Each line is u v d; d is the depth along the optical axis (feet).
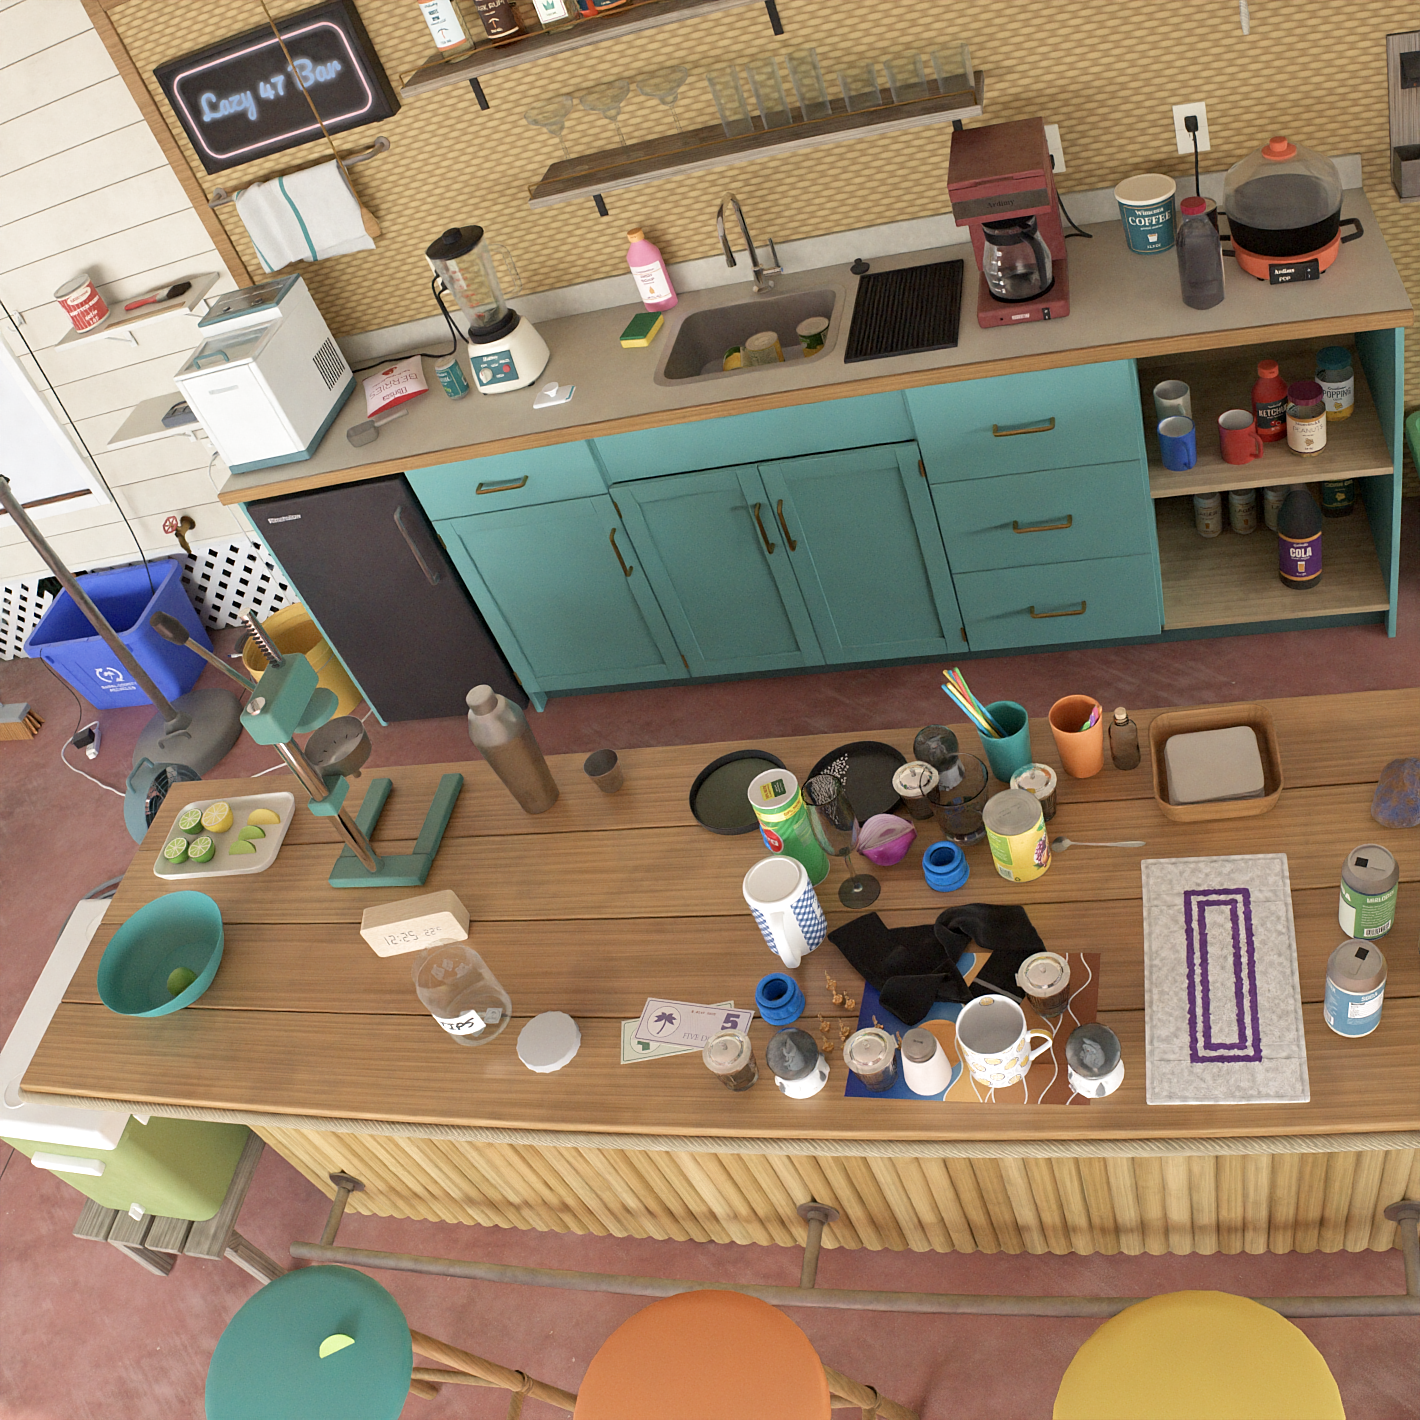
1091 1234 7.253
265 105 9.933
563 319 11.078
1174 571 10.580
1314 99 8.609
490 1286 8.496
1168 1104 4.879
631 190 10.192
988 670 10.969
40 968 12.047
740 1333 5.623
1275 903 5.297
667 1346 5.677
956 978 5.509
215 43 9.687
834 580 10.495
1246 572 10.324
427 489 10.524
